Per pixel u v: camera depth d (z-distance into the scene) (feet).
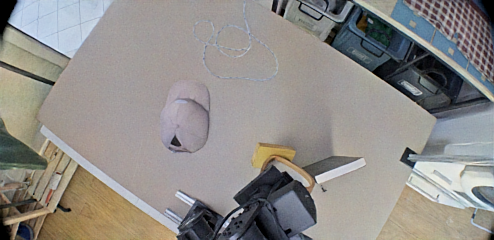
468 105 2.596
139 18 2.749
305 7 3.105
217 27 2.756
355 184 2.612
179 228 1.968
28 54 3.490
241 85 2.694
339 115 2.684
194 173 2.587
